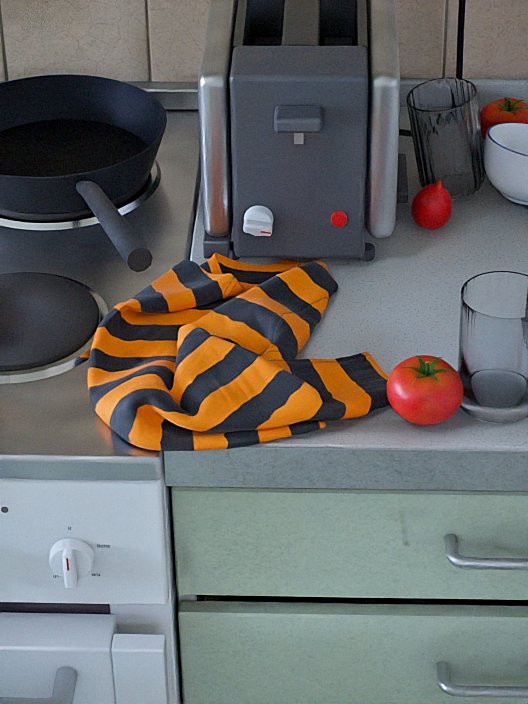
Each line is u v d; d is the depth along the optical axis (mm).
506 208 1611
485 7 1734
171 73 1788
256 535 1386
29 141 1701
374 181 1469
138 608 1422
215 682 1481
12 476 1315
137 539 1351
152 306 1445
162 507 1336
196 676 1478
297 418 1305
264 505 1368
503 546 1382
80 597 1388
